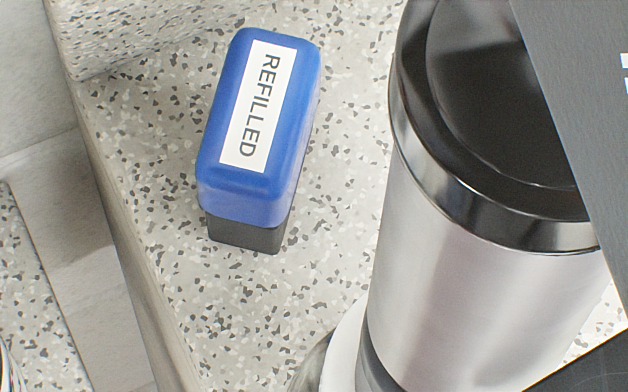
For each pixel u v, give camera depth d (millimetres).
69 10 510
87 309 846
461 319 269
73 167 675
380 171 551
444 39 220
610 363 278
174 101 557
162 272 541
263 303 538
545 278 243
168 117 556
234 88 492
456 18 221
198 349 533
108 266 800
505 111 217
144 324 805
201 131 554
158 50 562
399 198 252
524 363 291
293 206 547
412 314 283
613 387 278
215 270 541
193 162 551
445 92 218
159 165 551
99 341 900
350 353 385
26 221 706
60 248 751
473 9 221
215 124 489
